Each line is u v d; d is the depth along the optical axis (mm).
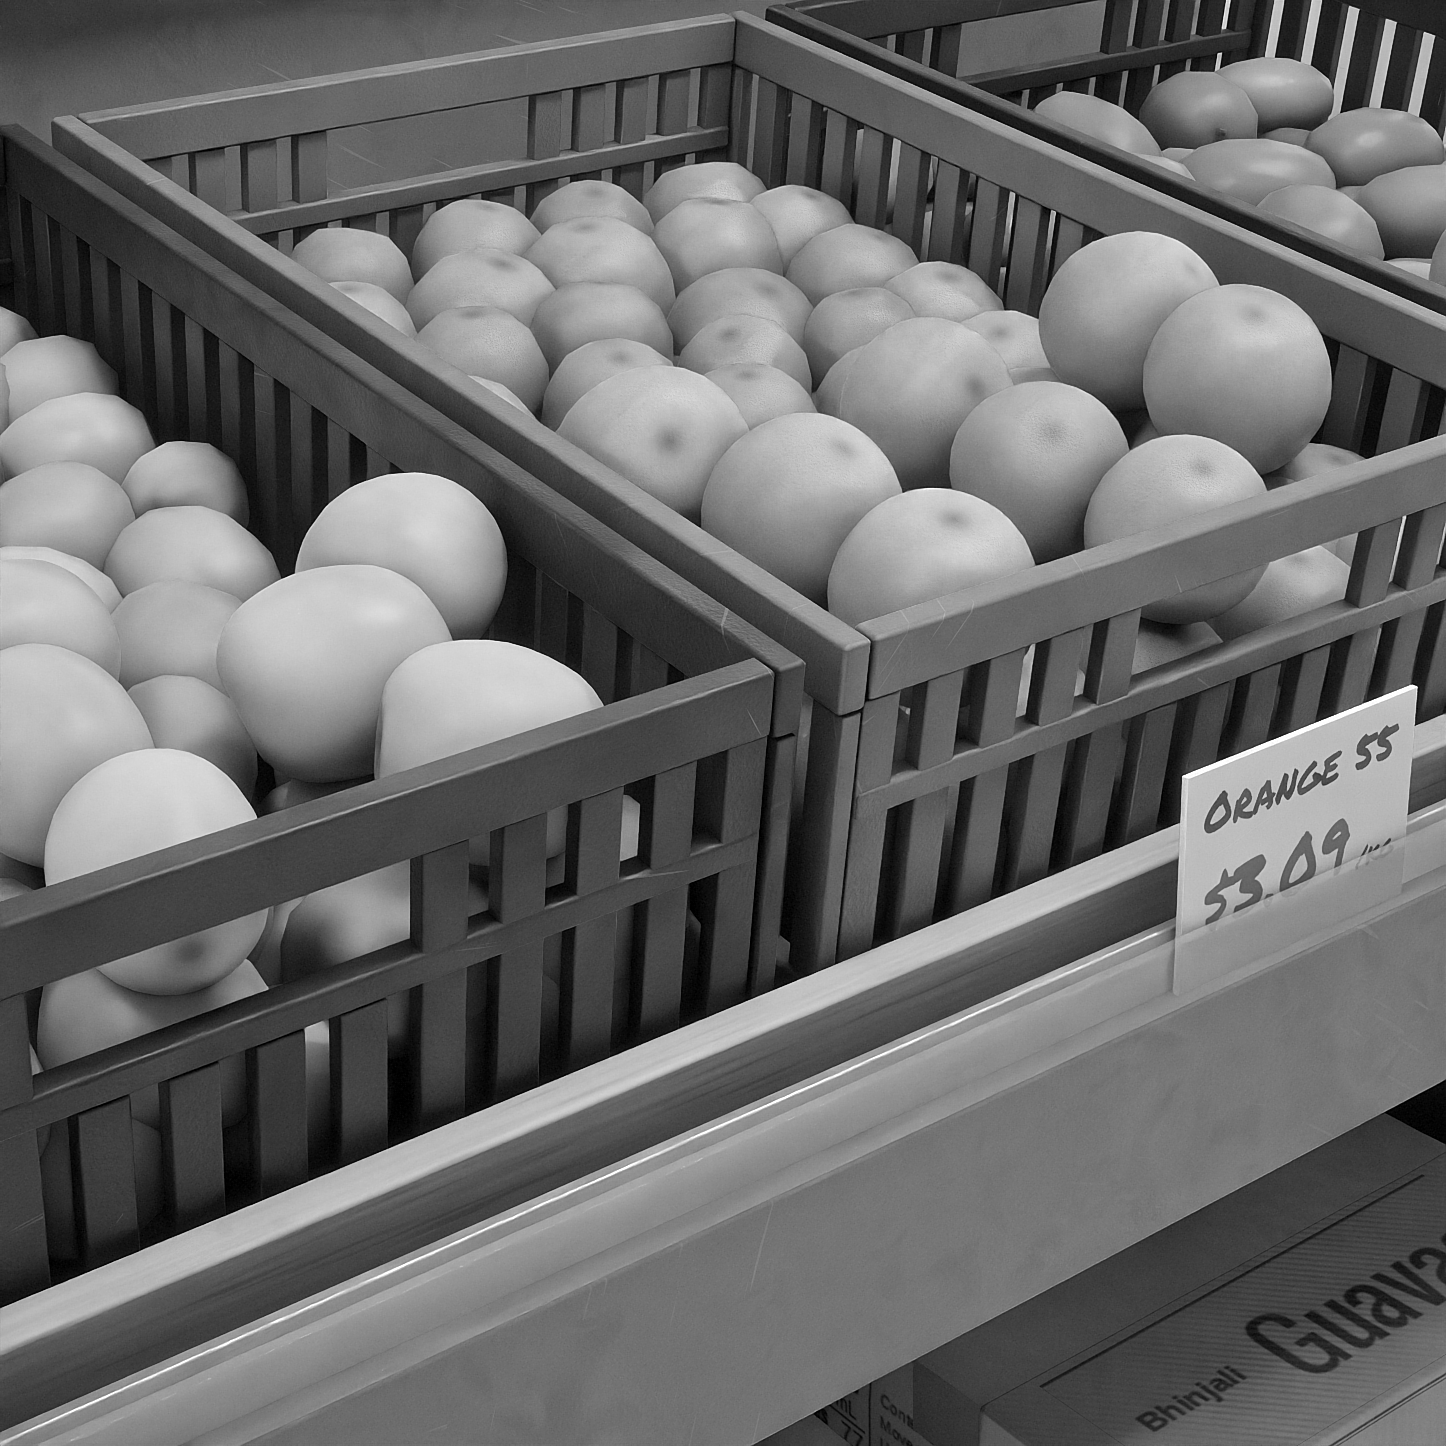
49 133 1270
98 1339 730
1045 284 1318
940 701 864
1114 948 922
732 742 808
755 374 1145
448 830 751
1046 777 918
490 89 1315
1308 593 1013
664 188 1374
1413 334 1093
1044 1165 914
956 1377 1317
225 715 890
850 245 1290
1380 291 1109
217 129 1232
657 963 836
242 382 1057
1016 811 925
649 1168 813
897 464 1034
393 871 807
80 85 1272
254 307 1023
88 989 761
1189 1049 945
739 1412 857
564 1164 820
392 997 790
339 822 725
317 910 800
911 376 1020
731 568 861
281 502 1059
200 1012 760
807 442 924
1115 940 953
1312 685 995
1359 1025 1005
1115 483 957
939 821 892
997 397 995
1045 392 987
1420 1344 1329
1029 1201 915
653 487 952
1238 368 1046
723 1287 834
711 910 844
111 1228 743
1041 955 928
